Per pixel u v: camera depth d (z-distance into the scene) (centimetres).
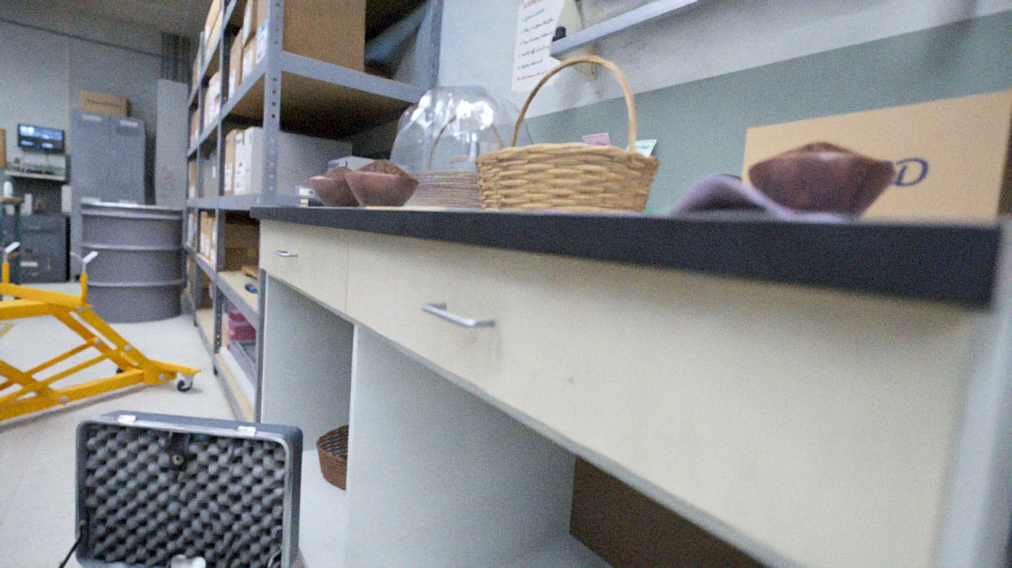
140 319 346.3
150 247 346.0
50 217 473.0
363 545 86.2
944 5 66.4
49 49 492.5
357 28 168.5
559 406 38.9
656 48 103.9
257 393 153.4
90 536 99.6
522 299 42.9
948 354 20.2
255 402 154.5
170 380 227.7
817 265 21.5
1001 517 27.4
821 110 78.3
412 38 199.8
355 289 76.9
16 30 476.8
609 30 95.9
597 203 58.9
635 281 33.1
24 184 491.4
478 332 48.5
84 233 336.2
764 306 26.2
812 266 21.7
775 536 25.6
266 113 146.7
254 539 97.9
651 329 32.0
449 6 175.6
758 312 26.4
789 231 22.4
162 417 99.7
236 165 207.1
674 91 100.2
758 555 28.2
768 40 85.1
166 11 488.7
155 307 353.2
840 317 23.3
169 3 469.0
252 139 184.1
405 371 87.8
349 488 83.5
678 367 30.3
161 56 546.5
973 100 44.9
